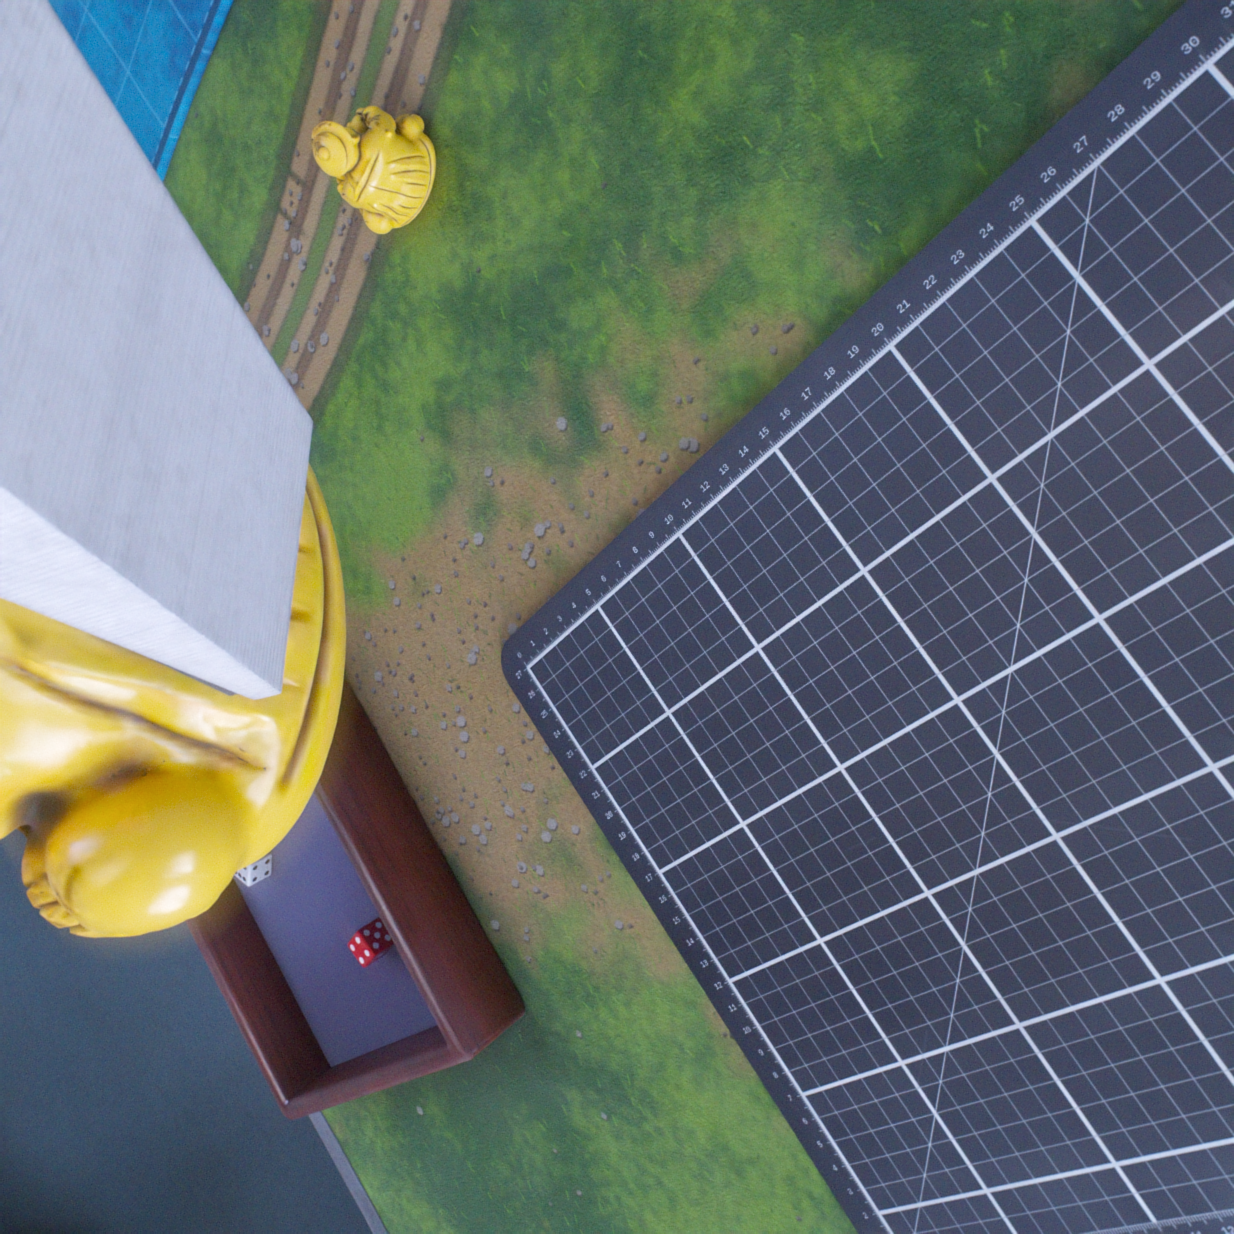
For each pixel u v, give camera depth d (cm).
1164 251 25.8
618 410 37.3
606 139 34.9
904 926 35.0
